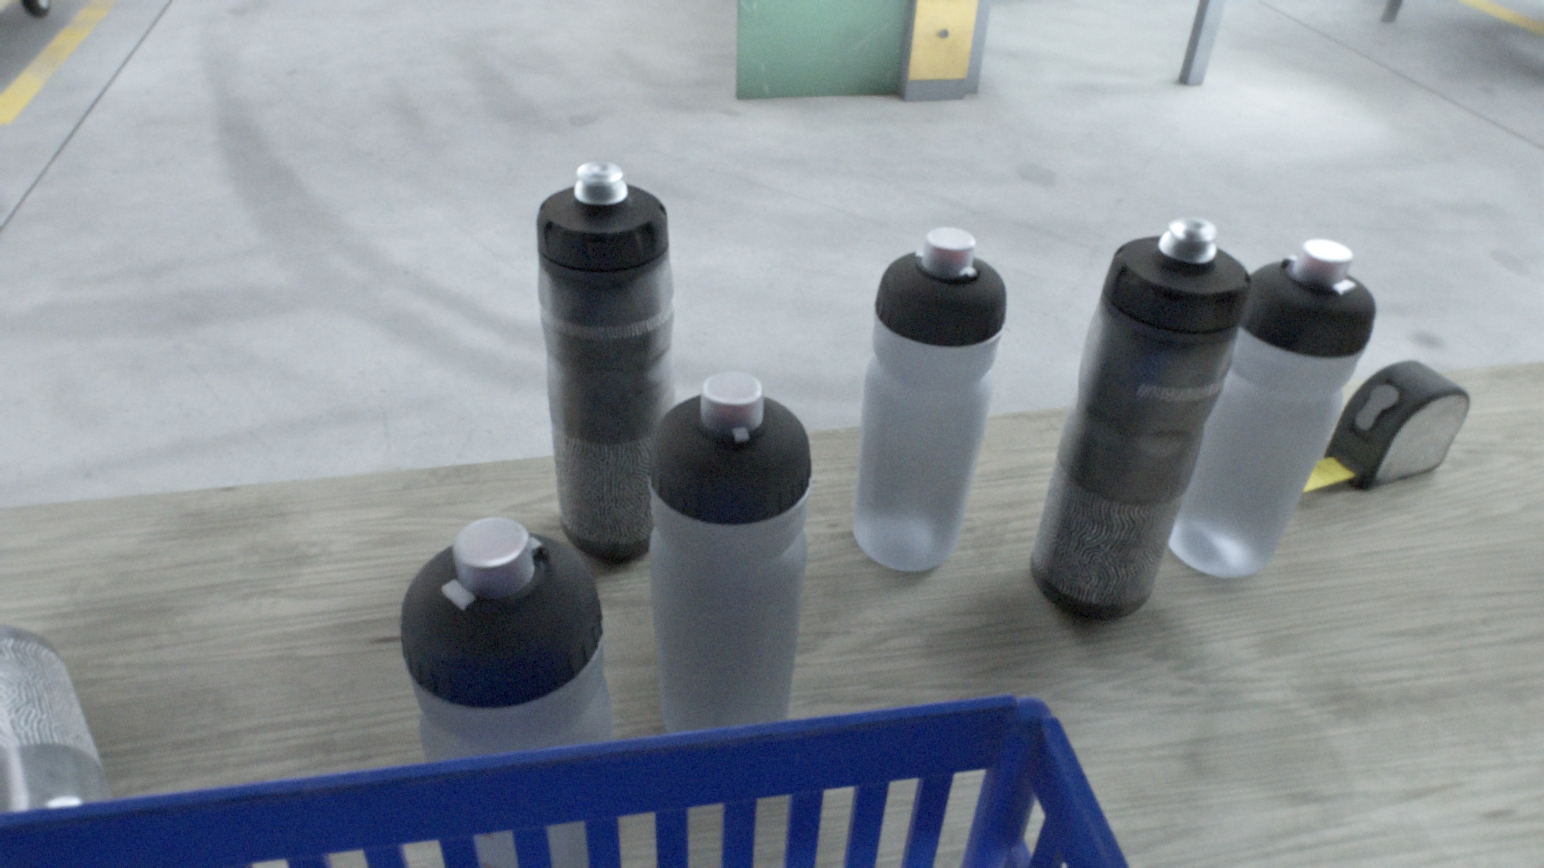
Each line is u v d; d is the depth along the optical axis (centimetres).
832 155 174.4
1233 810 56.1
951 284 57.9
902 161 173.7
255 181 158.1
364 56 202.3
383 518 71.0
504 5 231.1
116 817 28.9
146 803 29.1
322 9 223.7
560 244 55.4
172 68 193.2
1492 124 198.4
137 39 204.5
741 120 184.7
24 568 66.1
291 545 68.7
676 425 47.2
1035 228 156.4
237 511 71.0
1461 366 131.3
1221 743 59.4
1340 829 55.4
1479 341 136.2
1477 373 90.8
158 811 29.0
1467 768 58.8
